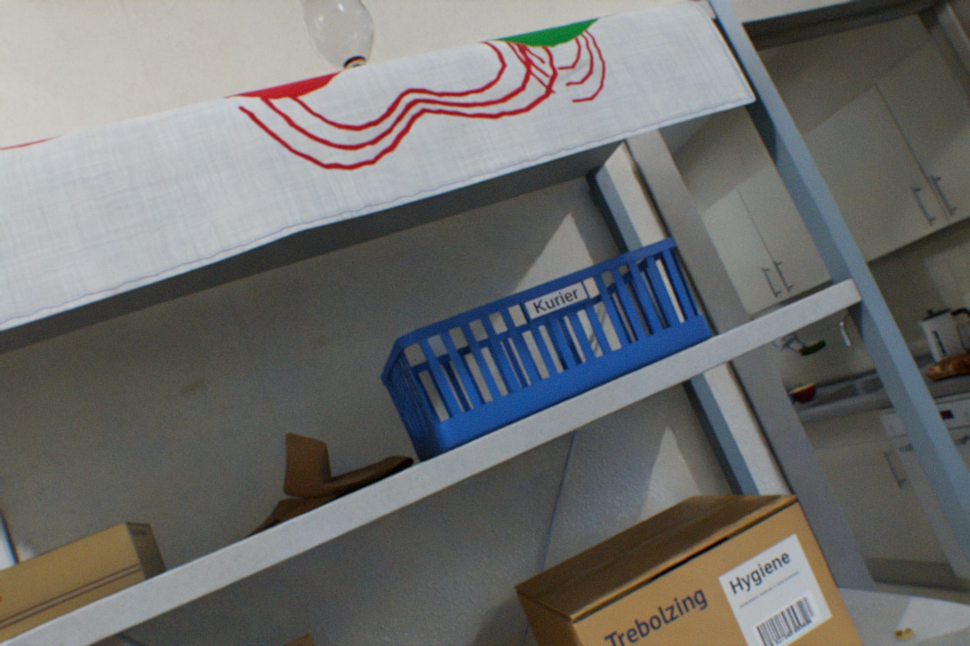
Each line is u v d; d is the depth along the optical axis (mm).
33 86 998
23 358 906
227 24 1107
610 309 765
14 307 513
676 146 4147
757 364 1203
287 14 1140
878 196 2724
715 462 1147
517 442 614
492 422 704
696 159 4106
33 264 524
